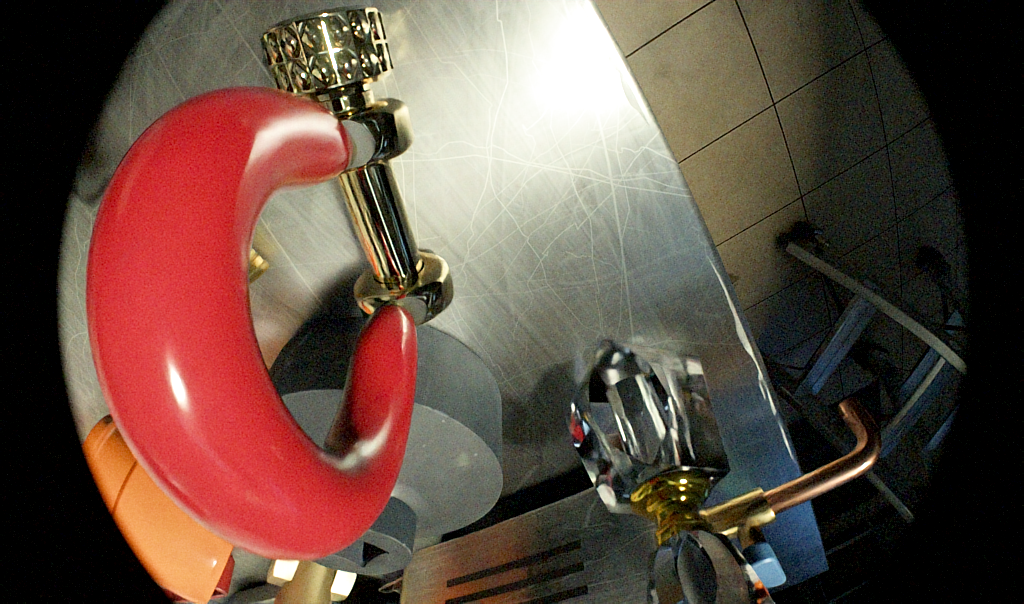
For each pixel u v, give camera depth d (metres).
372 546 0.143
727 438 0.218
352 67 0.084
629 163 0.128
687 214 0.139
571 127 0.121
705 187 1.047
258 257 0.135
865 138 0.969
